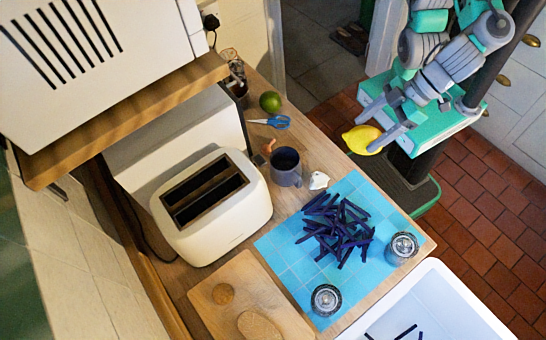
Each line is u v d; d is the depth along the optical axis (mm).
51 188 553
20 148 509
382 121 1009
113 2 404
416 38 801
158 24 468
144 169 694
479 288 1525
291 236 826
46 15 365
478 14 557
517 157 1843
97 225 698
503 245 1622
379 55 2109
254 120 1026
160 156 698
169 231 657
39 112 443
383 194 864
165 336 649
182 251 680
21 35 363
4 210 383
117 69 478
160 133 703
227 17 1118
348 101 2223
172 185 713
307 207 853
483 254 1610
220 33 1150
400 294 737
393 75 934
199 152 773
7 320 281
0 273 310
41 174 478
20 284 328
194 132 713
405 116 643
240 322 696
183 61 545
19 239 377
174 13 471
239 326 692
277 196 889
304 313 728
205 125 719
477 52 553
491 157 1904
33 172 480
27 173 480
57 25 381
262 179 714
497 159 1893
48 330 324
